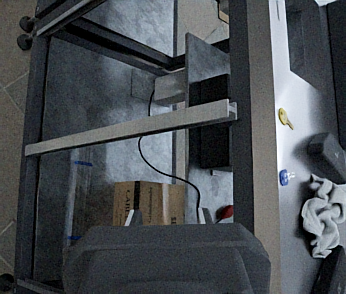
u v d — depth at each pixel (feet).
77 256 0.635
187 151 3.182
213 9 6.637
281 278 1.543
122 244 0.636
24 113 3.638
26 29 3.709
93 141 2.436
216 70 3.671
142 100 4.282
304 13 2.494
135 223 0.812
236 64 1.889
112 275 0.558
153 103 4.420
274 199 1.620
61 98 3.448
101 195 3.673
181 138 5.495
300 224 1.754
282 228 1.599
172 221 3.816
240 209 1.749
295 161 1.790
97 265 0.585
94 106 3.738
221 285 0.528
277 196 1.612
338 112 2.410
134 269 0.574
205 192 3.292
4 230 3.342
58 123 3.392
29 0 3.806
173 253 0.619
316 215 1.886
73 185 3.414
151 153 4.293
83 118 3.617
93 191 3.605
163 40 4.701
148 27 4.510
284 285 1.558
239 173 1.782
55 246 3.212
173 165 4.603
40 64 3.341
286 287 1.571
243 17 1.900
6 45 3.559
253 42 1.816
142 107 4.269
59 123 3.401
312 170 1.953
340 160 2.074
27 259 3.021
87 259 0.636
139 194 3.541
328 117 2.273
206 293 0.436
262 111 1.726
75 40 3.676
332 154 1.973
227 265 0.579
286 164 1.705
